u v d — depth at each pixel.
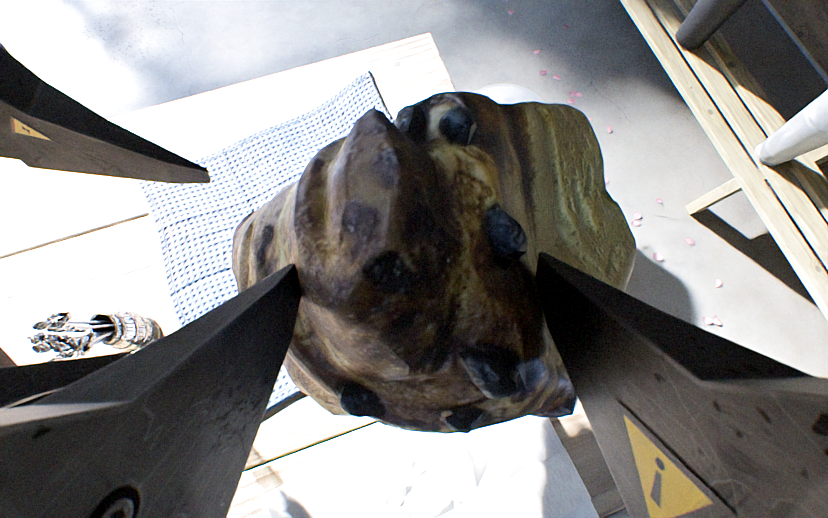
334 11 1.640
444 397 0.103
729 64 1.264
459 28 1.618
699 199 1.313
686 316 1.271
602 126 1.482
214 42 1.587
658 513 0.064
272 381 0.092
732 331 1.258
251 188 0.406
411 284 0.083
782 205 1.390
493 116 0.102
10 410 0.050
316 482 0.317
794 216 1.120
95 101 1.499
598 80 1.545
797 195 1.127
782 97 1.527
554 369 0.099
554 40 1.603
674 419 0.058
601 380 0.077
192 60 1.560
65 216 0.397
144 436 0.056
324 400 0.156
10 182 0.408
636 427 0.067
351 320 0.089
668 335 0.063
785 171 1.149
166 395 0.060
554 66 1.564
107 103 1.497
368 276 0.081
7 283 0.376
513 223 0.087
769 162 1.141
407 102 0.441
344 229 0.085
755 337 1.252
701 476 0.054
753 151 1.174
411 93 0.444
